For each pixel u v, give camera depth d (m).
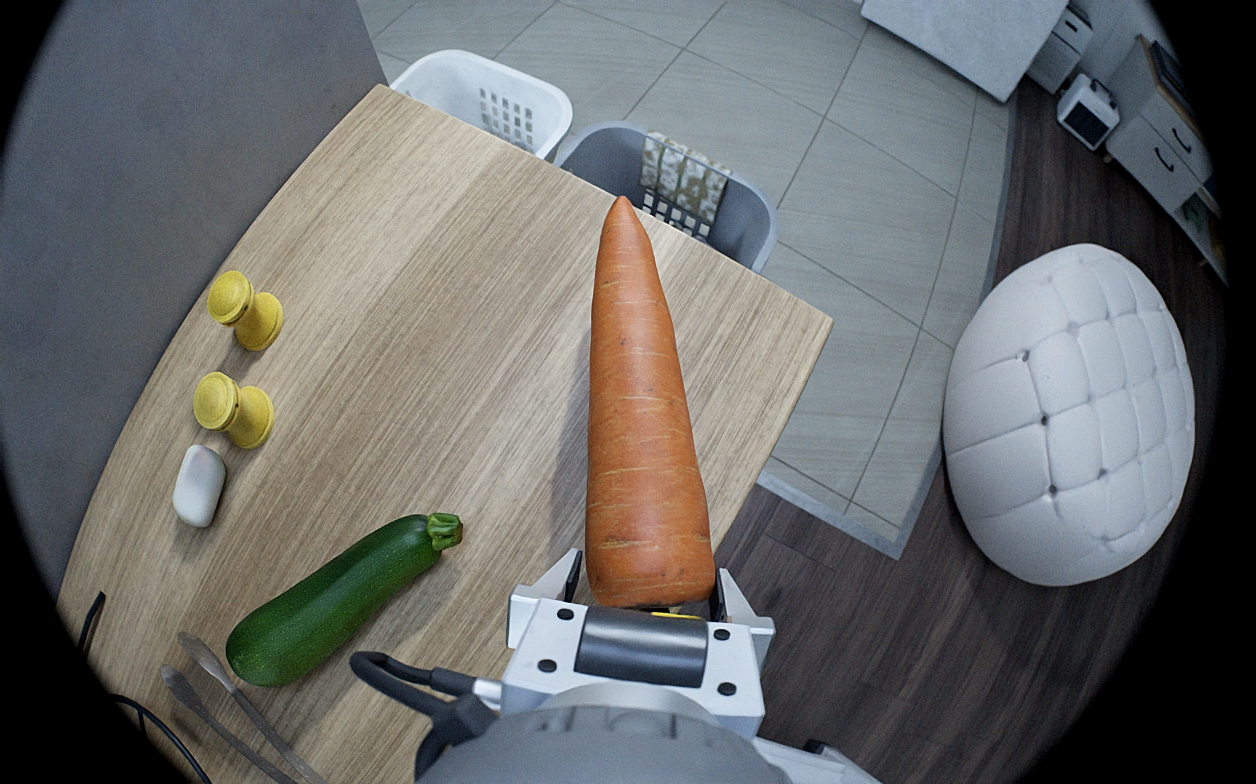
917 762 0.825
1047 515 0.751
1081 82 1.350
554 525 0.334
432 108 0.458
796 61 1.560
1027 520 0.794
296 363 0.372
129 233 0.297
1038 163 1.456
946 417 1.081
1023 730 0.806
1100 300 0.815
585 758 0.082
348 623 0.276
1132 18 1.182
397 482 0.343
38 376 0.242
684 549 0.231
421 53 1.574
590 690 0.131
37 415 0.246
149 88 0.258
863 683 0.929
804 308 0.388
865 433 1.145
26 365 0.228
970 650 0.930
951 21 1.390
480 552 0.327
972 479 0.941
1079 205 1.401
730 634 0.173
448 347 0.377
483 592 0.317
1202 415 1.092
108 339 0.309
